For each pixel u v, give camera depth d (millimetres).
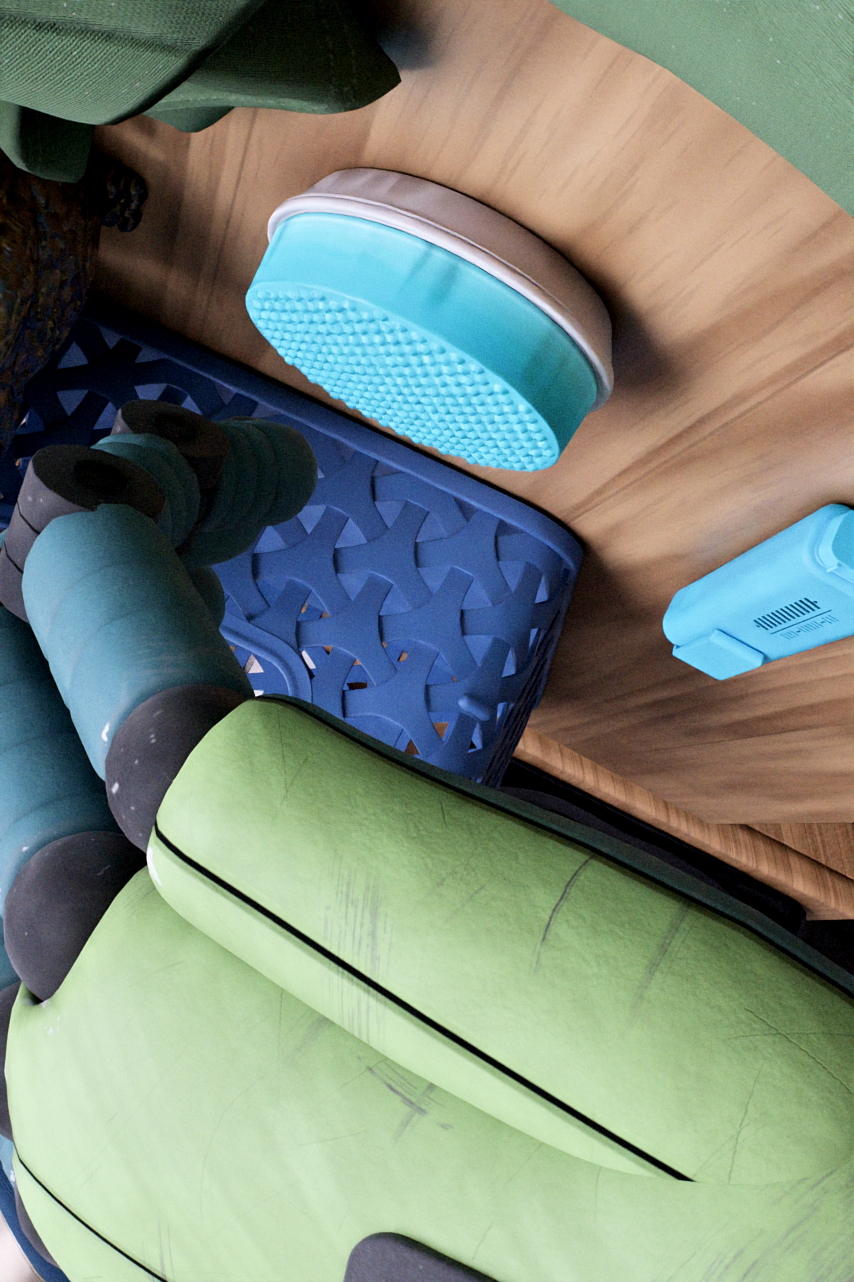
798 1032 128
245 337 446
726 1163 125
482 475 460
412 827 136
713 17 132
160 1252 150
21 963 154
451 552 458
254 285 319
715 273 287
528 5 236
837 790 604
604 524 449
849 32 118
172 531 182
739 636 420
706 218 271
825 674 477
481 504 460
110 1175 149
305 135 313
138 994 145
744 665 429
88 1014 147
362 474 463
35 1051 153
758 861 993
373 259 301
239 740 139
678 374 335
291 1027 139
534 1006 129
